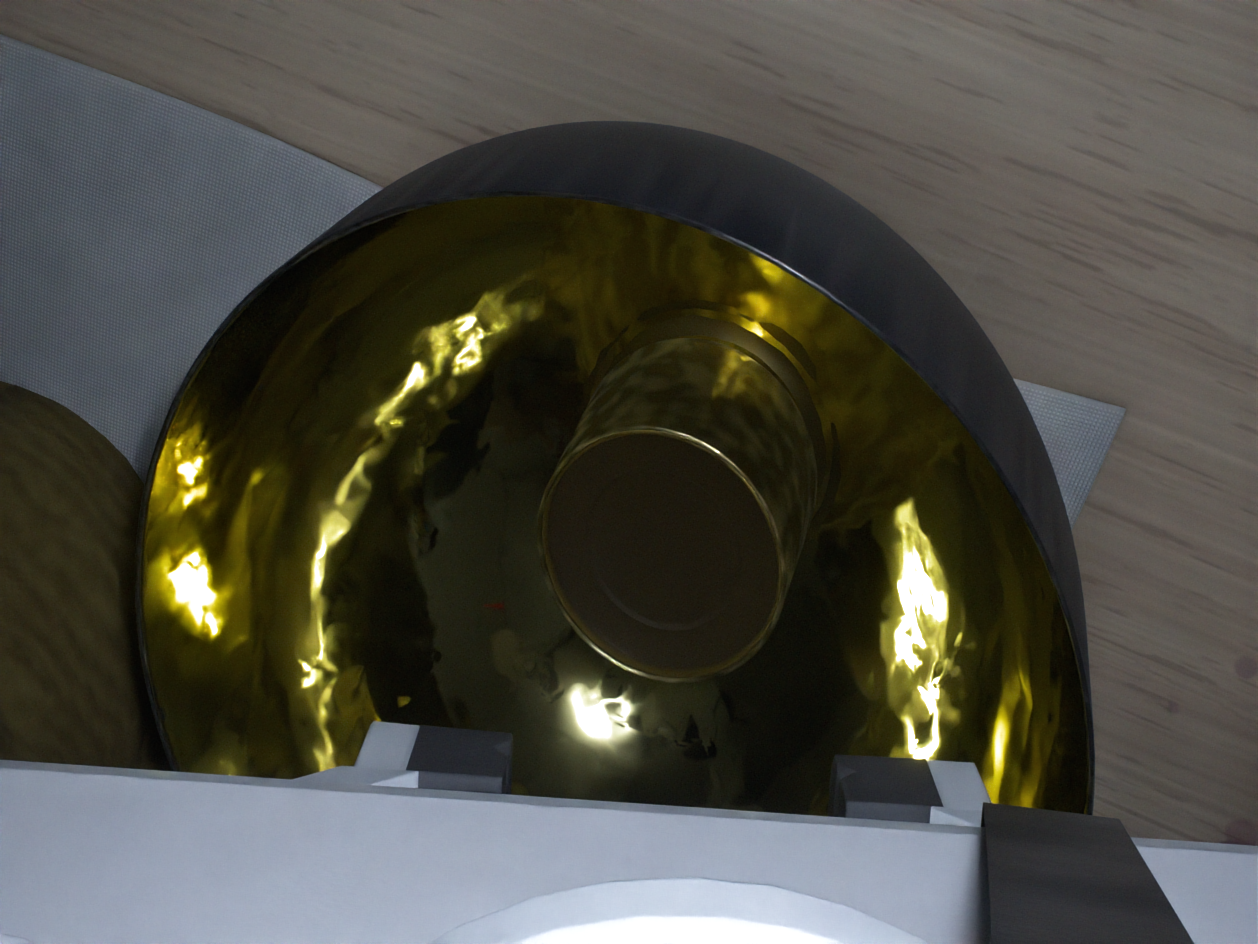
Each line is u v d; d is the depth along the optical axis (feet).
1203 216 1.140
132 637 1.314
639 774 1.314
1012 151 1.155
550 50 1.207
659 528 1.178
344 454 1.241
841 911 0.404
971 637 1.212
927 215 1.184
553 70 1.211
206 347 1.034
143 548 1.100
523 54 1.212
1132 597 1.246
